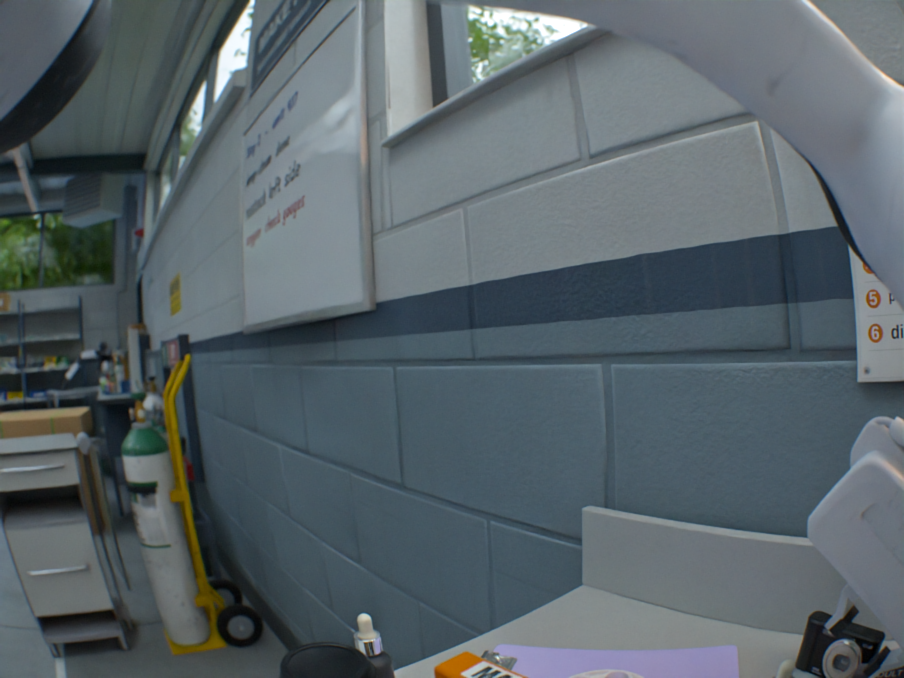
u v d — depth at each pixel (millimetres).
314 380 1243
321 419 1228
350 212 1026
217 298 2008
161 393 3702
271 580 1779
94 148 4396
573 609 538
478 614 810
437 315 842
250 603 2171
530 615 536
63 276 8807
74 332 5366
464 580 833
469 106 751
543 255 661
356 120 987
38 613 1272
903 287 138
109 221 9787
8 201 4664
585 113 588
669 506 535
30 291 4958
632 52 524
